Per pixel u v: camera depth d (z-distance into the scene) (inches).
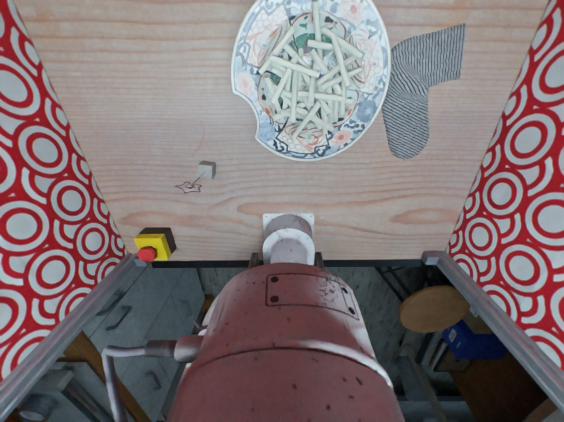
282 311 3.47
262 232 23.69
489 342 55.42
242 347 2.57
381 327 81.86
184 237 24.14
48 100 17.00
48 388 28.17
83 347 29.51
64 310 18.05
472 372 71.37
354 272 68.99
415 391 86.35
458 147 19.16
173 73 16.81
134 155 19.87
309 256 21.43
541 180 15.08
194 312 63.02
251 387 2.18
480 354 57.97
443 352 65.53
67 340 17.12
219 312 3.94
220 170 20.43
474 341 55.30
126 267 23.33
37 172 16.21
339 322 3.49
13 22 14.87
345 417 2.03
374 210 22.23
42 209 16.51
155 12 15.11
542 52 14.94
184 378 2.88
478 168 20.03
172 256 25.45
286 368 2.29
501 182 17.92
